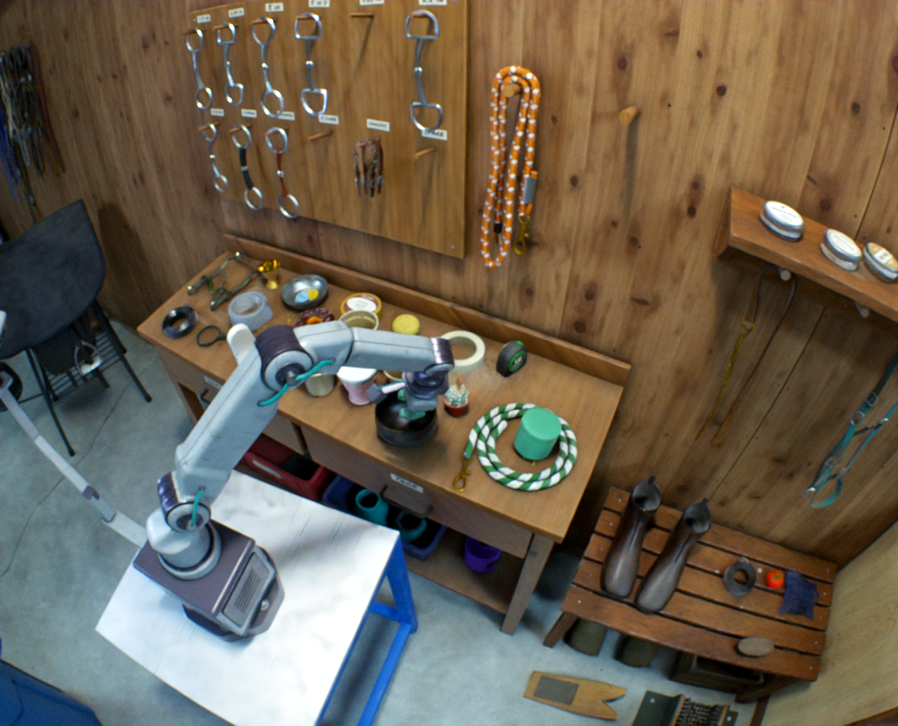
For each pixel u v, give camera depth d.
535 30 0.769
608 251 1.009
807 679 0.952
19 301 1.498
